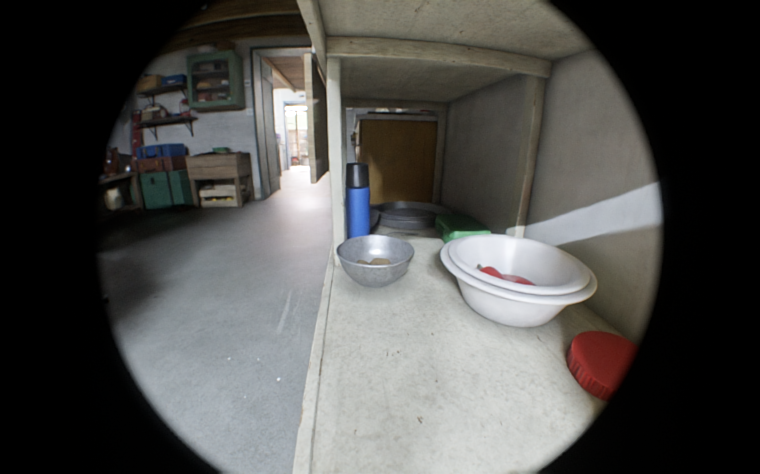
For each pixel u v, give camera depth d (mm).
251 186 3249
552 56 514
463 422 277
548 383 320
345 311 489
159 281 1254
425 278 618
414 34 480
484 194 938
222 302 1112
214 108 2841
